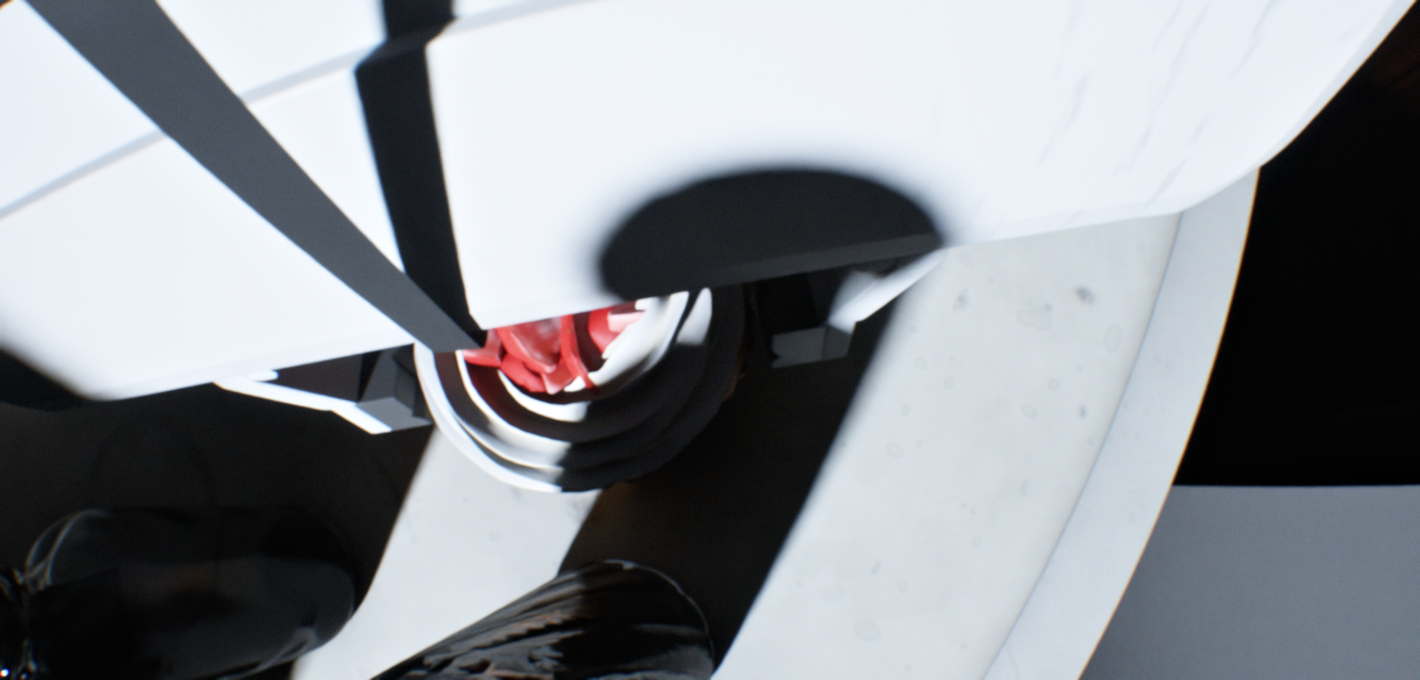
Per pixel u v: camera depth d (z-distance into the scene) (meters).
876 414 0.134
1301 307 0.938
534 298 0.061
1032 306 0.138
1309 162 0.961
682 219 0.054
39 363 0.054
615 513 0.133
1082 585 0.140
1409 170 0.693
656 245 0.057
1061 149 0.052
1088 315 0.136
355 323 0.060
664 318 0.090
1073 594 0.140
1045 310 0.137
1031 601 0.140
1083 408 0.131
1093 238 0.140
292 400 0.092
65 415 0.151
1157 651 0.501
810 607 0.125
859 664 0.121
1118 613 0.592
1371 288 0.780
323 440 0.142
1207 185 0.059
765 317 0.103
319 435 0.142
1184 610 0.477
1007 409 0.132
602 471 0.098
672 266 0.060
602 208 0.051
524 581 0.130
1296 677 0.313
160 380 0.063
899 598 0.124
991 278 0.140
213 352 0.060
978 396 0.134
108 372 0.059
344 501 0.138
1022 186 0.056
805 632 0.124
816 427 0.135
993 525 0.126
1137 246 0.139
